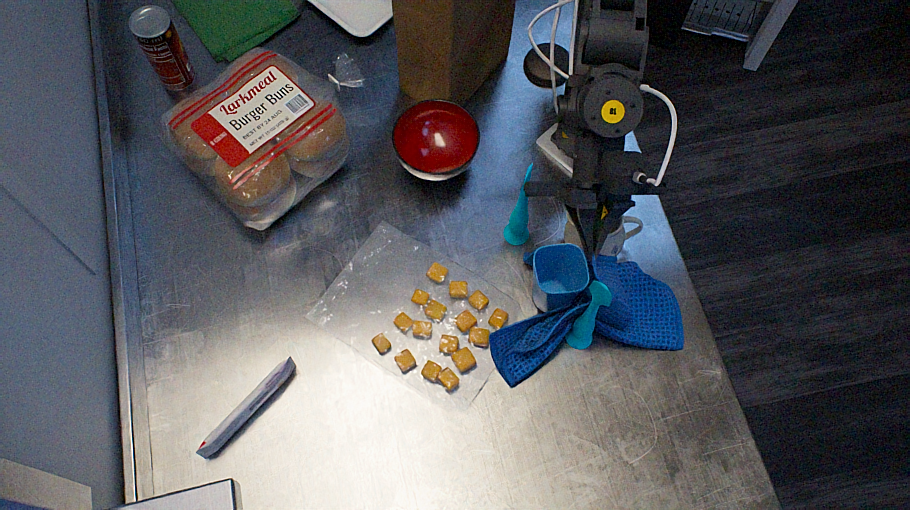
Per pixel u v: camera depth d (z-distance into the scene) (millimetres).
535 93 1190
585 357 1025
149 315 1041
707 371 1020
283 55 1211
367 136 1155
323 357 1021
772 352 1971
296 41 1222
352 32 1210
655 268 1077
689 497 958
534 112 1176
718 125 2235
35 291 787
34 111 887
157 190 1115
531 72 1191
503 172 1134
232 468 964
